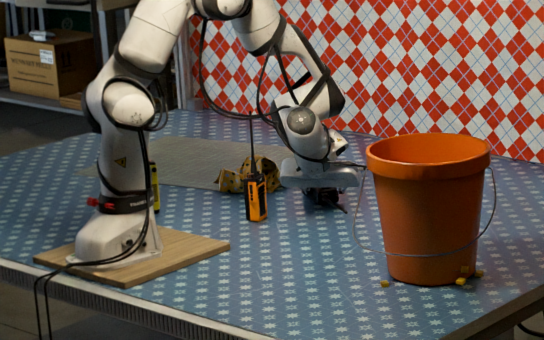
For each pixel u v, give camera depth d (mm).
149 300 2929
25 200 3668
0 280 3207
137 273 3041
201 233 3347
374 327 2738
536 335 4766
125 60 3062
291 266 3097
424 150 3075
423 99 4024
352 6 4115
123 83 3075
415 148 3072
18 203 3644
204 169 3889
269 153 4029
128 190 3099
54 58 7640
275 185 3703
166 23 3051
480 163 2879
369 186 3677
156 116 4538
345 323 2763
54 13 8788
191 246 3205
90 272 3059
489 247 3172
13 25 8551
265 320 2794
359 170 3445
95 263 3055
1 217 3531
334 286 2966
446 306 2831
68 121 8092
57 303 5248
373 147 2993
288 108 3323
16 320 5096
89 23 9030
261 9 3190
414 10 3964
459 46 3909
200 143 4170
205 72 4579
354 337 2693
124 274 3038
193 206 3562
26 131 7894
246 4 3111
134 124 2996
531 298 2910
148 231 3139
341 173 3442
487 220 3363
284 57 4333
